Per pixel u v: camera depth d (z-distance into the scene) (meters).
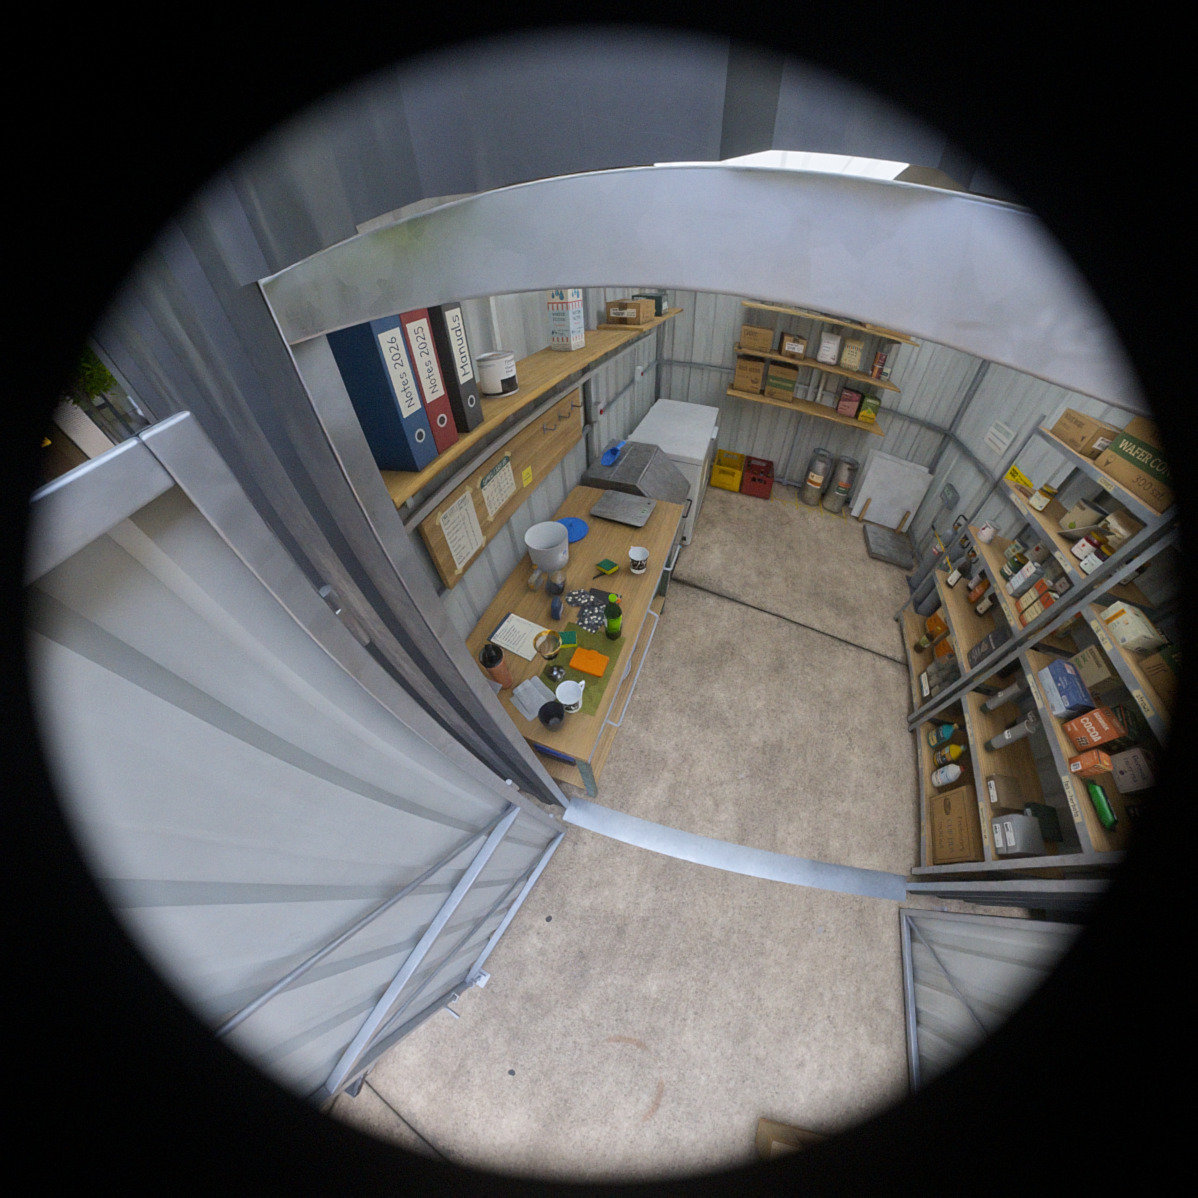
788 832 1.614
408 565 0.419
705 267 0.109
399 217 0.576
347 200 0.100
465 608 1.479
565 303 1.106
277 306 0.168
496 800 0.824
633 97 0.068
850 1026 0.951
